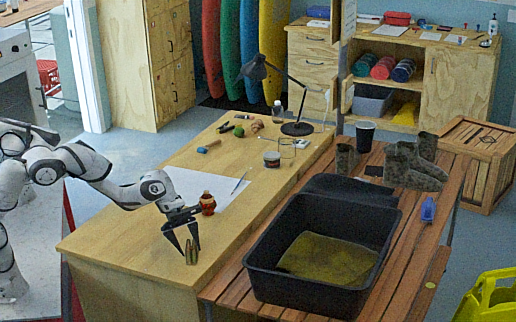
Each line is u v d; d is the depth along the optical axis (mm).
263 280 2113
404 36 4806
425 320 3192
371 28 5006
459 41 4594
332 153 3208
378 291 2234
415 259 2398
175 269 2304
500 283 3430
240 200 2733
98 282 2477
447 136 4134
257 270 2072
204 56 5549
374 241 2477
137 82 5103
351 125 5375
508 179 4252
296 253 2384
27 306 2214
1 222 2130
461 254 3701
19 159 2083
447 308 3268
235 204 2704
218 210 2663
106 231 2532
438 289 3417
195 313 2326
